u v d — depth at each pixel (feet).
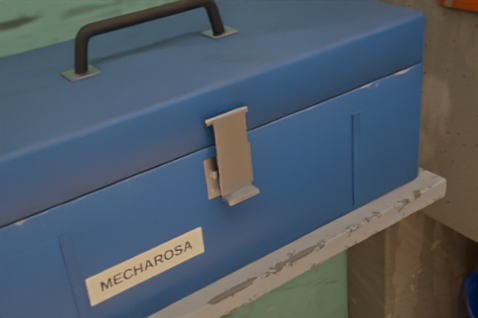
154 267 1.507
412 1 2.289
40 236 1.312
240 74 1.476
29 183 1.258
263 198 1.636
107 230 1.398
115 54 1.687
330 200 1.788
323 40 1.629
